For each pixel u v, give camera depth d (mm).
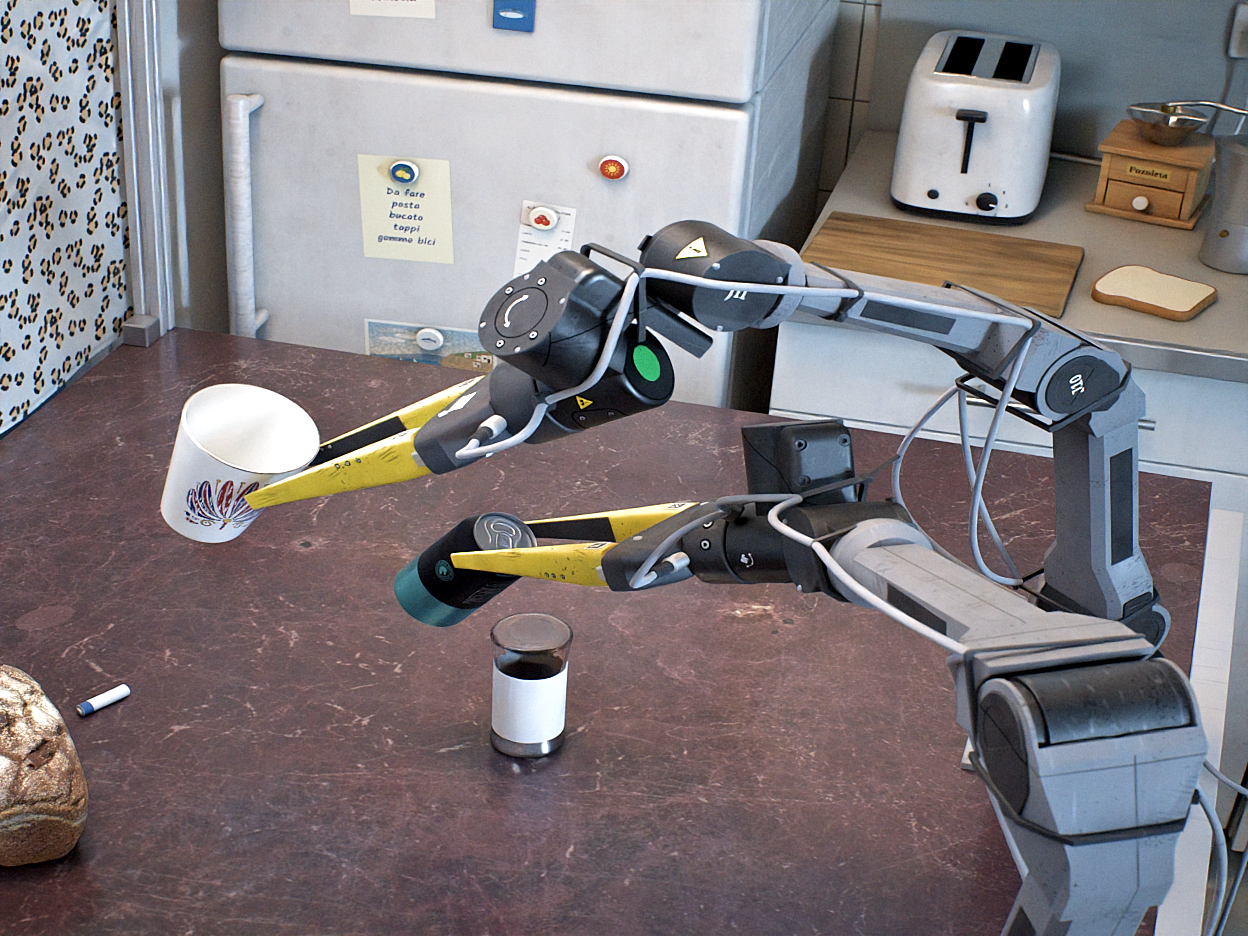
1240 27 2550
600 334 1123
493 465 1947
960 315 1229
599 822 1478
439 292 2367
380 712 1587
